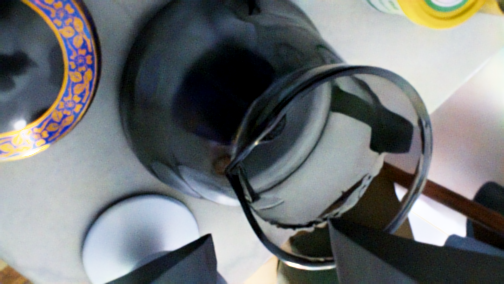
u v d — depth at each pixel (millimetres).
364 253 102
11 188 268
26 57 210
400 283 83
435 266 82
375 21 327
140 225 294
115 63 268
